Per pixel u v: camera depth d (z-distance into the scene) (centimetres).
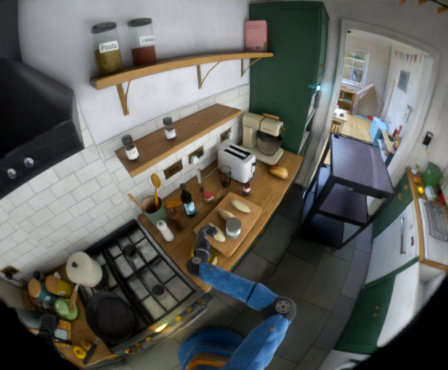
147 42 48.3
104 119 58.1
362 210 91.0
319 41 82.0
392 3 48.4
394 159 108.3
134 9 49.8
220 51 97.2
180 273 58.2
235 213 85.4
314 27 79.4
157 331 33.7
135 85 64.5
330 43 114.0
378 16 66.6
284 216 168.0
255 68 125.5
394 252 52.9
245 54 82.5
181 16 67.6
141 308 37.7
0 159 7.2
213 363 23.0
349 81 406.4
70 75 41.5
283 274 108.6
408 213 60.5
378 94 326.1
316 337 40.4
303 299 80.5
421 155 72.2
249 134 131.4
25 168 10.5
